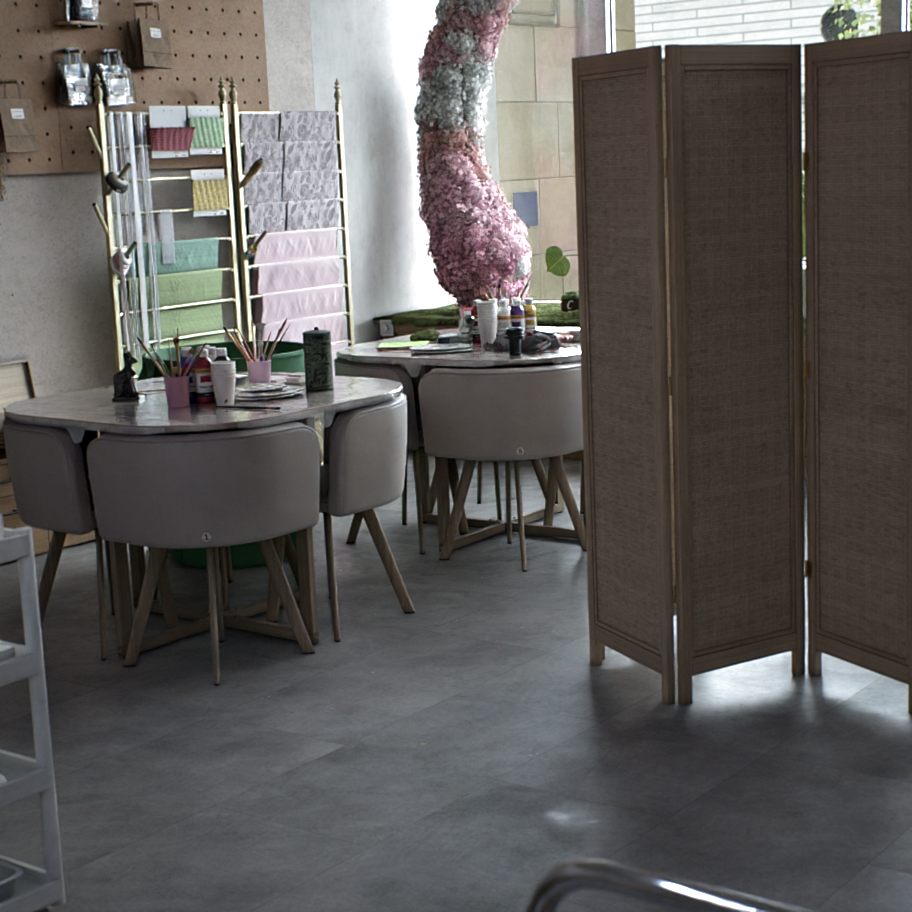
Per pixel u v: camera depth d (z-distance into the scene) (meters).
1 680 2.998
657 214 4.208
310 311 8.151
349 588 5.811
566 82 9.998
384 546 5.404
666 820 3.670
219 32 7.650
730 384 4.378
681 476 4.318
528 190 9.766
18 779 3.046
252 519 4.743
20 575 3.037
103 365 7.294
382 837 3.645
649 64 4.162
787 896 3.271
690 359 4.295
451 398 5.902
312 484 4.891
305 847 3.610
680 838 3.570
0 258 6.818
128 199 7.152
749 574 4.499
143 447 4.671
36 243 6.957
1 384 6.842
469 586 5.766
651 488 4.404
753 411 4.432
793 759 4.002
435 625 5.298
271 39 7.977
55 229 7.031
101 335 7.272
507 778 3.961
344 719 4.435
